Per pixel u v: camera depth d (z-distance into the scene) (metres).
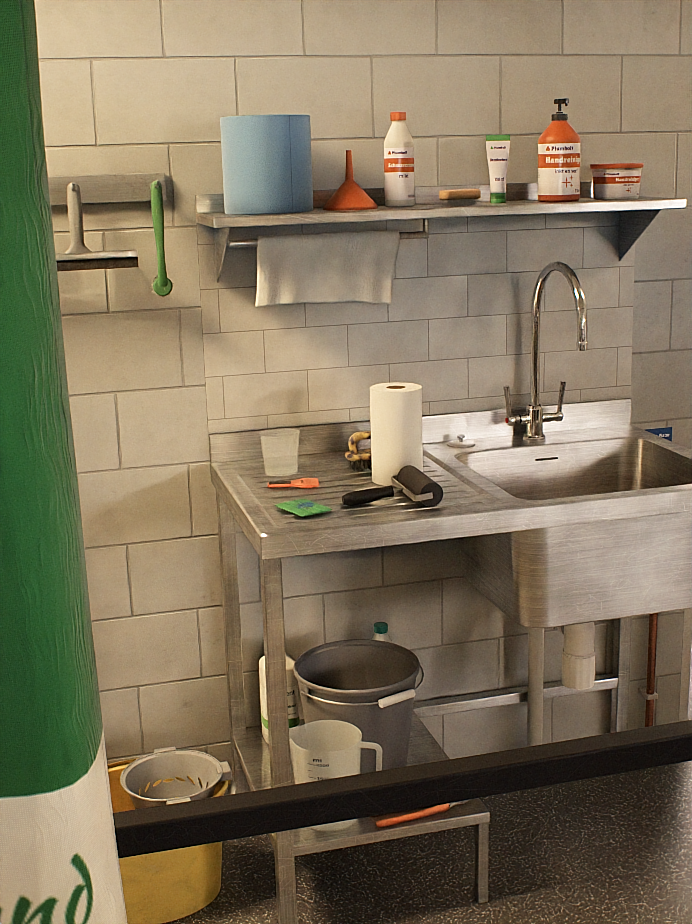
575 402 3.012
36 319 0.786
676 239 2.984
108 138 2.576
